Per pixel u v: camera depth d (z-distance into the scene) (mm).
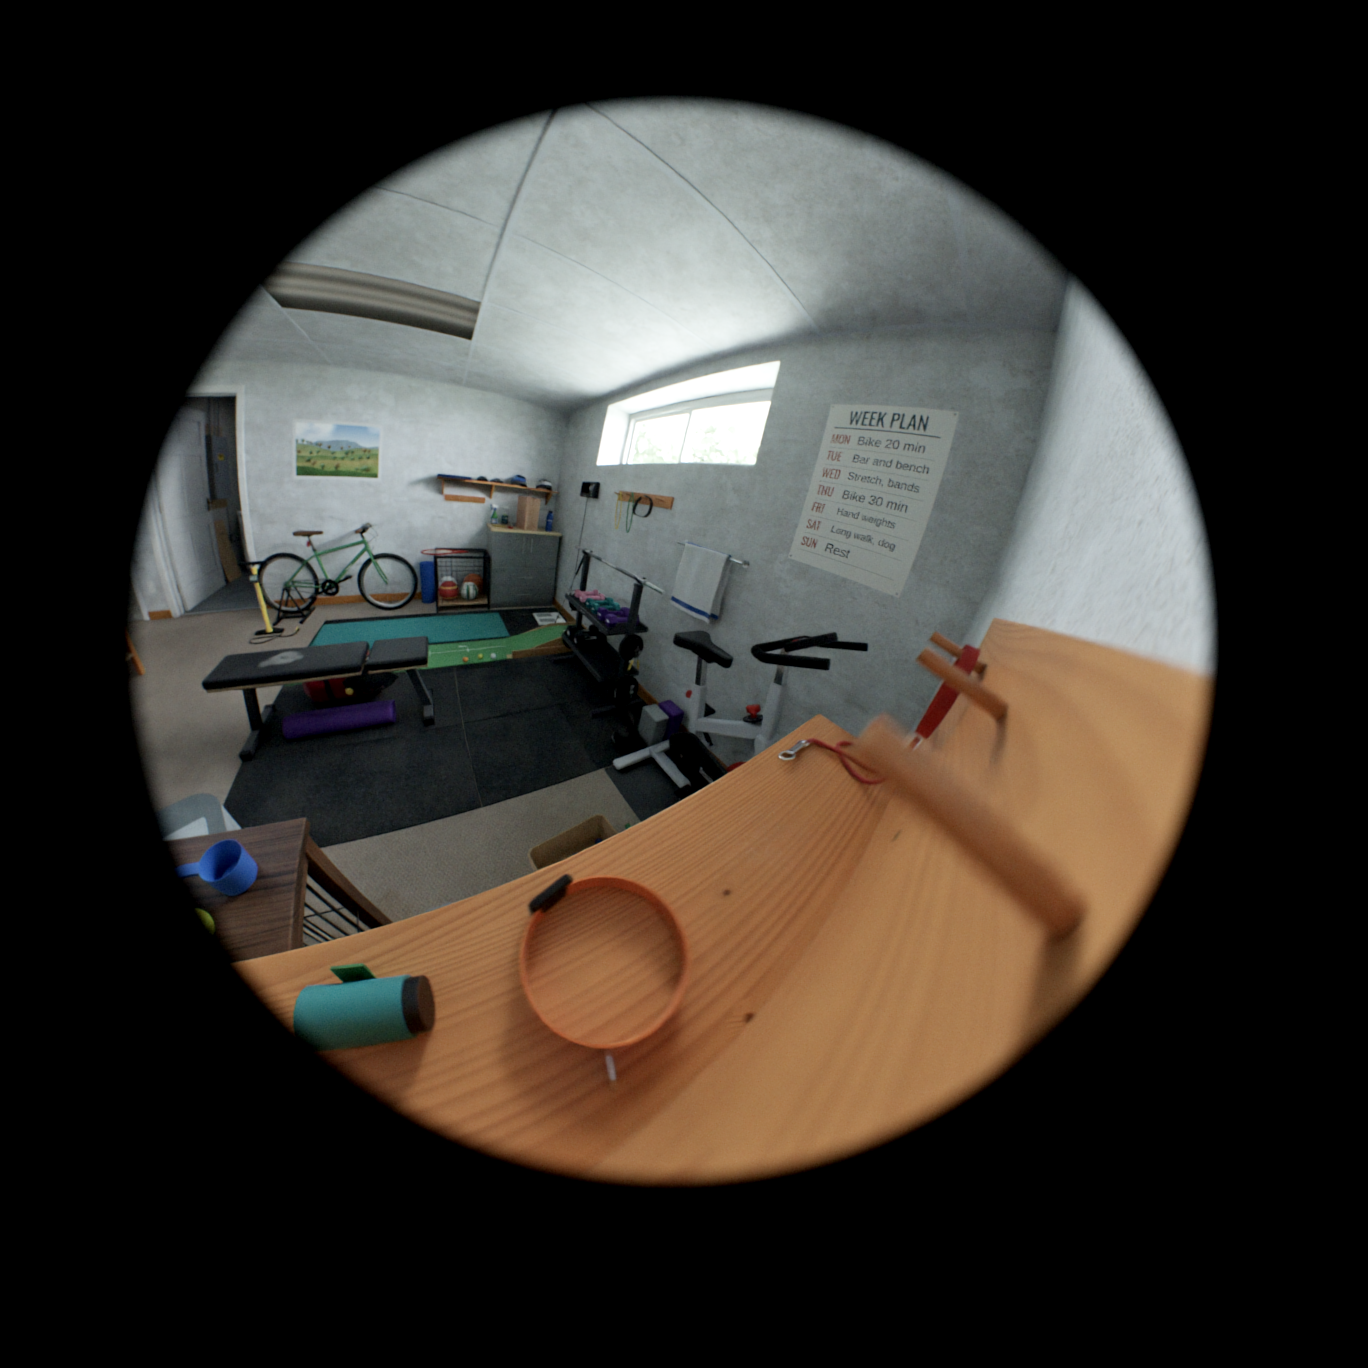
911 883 121
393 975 104
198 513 1274
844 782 392
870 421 892
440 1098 57
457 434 2383
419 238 498
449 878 817
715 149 280
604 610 1834
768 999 147
